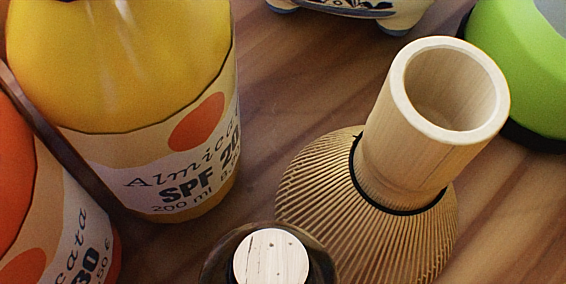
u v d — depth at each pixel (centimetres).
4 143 10.1
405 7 20.4
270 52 23.9
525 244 20.6
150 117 11.5
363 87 23.4
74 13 9.4
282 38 24.3
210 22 11.5
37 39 9.9
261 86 23.1
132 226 20.0
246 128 22.2
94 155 13.0
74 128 11.6
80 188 14.8
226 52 12.7
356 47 24.4
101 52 10.0
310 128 22.4
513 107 20.7
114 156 12.9
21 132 10.9
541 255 20.4
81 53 10.0
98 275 16.2
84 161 14.5
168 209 17.6
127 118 11.2
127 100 10.8
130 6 9.8
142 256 19.6
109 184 15.5
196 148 14.3
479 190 21.6
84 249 14.5
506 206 21.3
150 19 10.1
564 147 21.2
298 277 9.7
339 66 23.8
